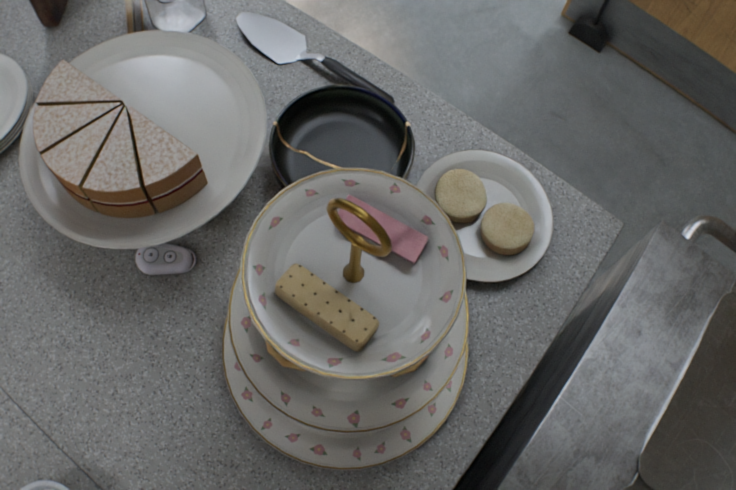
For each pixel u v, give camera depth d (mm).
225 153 667
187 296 689
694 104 1986
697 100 1958
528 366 688
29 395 631
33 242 698
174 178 594
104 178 579
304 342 432
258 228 456
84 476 605
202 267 704
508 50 1998
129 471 612
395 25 2001
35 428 618
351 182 478
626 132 1913
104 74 696
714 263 726
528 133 1879
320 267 460
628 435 640
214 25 836
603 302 764
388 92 812
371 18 2005
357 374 422
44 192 631
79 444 617
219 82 701
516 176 763
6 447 607
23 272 683
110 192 575
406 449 630
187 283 695
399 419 519
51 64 796
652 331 687
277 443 622
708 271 721
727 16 1648
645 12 1836
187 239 715
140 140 597
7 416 620
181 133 673
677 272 717
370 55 833
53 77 619
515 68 1971
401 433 637
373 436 639
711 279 717
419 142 786
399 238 458
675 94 1994
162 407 641
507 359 689
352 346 428
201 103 689
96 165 583
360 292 455
